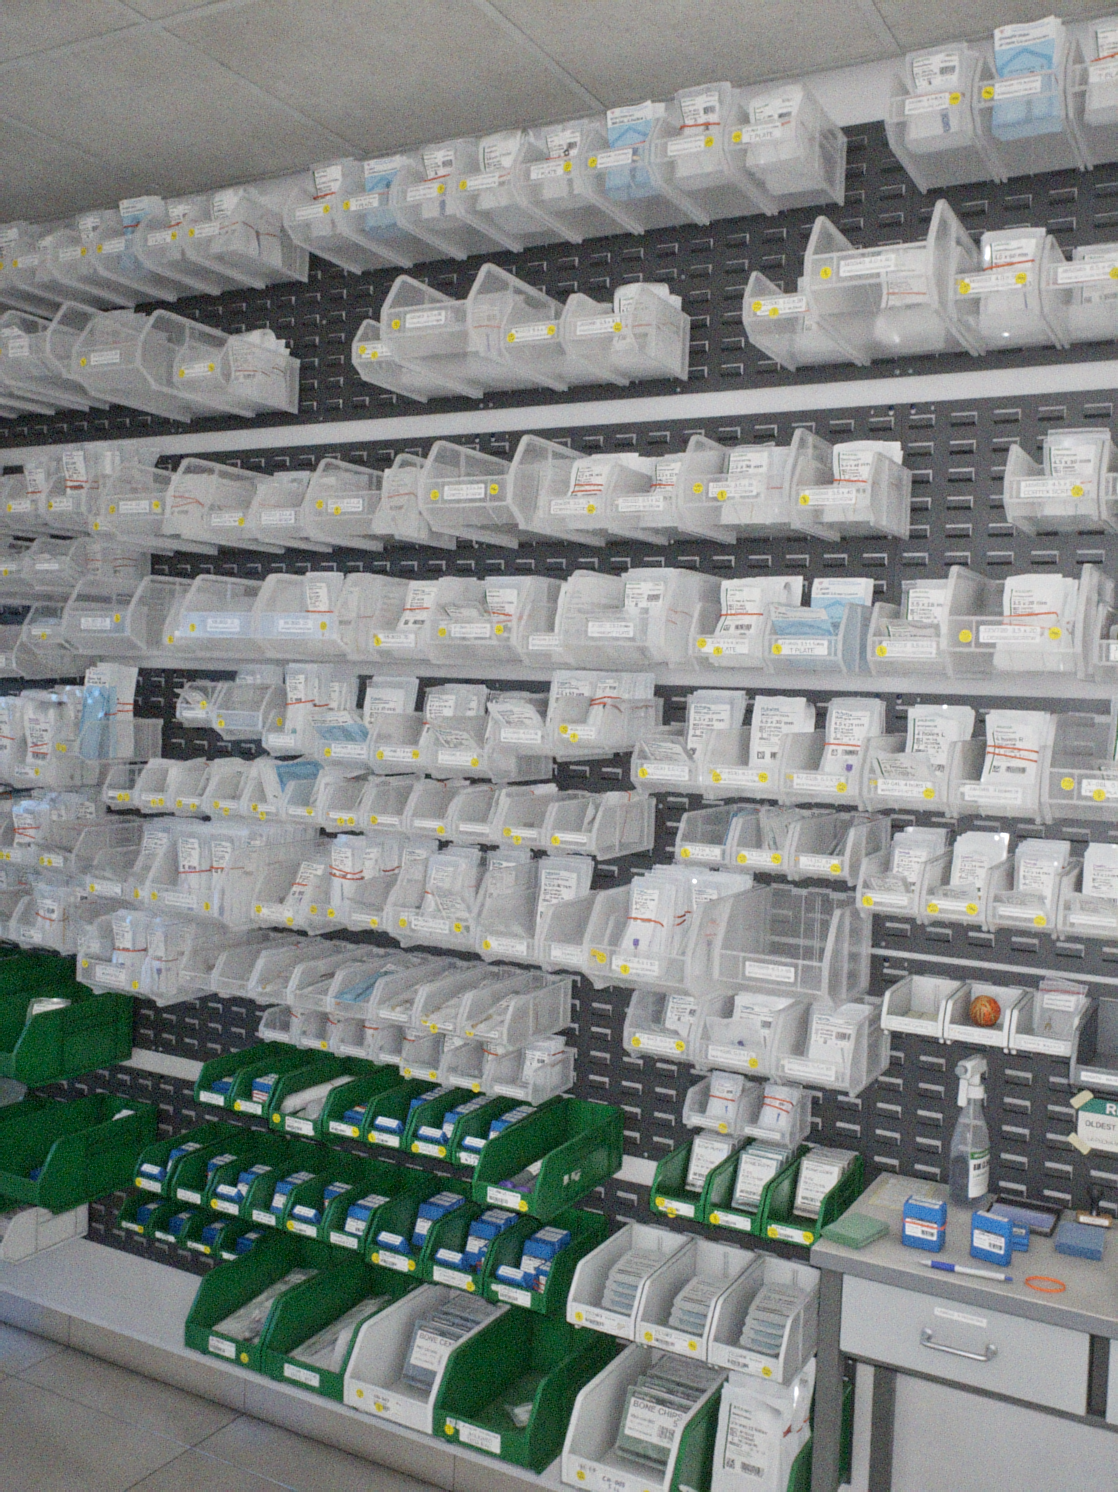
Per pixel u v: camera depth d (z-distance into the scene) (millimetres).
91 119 2950
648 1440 2536
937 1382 2495
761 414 2643
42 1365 3488
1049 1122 2393
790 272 2613
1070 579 2255
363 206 2762
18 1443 3128
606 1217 2800
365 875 2909
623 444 2781
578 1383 2657
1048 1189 2394
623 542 2781
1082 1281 2056
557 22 2446
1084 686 2365
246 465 3277
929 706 2453
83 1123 3463
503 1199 2502
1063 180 2372
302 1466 3082
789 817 2529
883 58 2524
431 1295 2925
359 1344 2702
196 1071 3373
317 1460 3108
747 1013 2506
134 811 3464
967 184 2444
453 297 2992
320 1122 2830
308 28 2505
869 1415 2557
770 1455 2408
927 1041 2490
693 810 2718
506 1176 2631
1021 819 2413
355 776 2965
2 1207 3284
